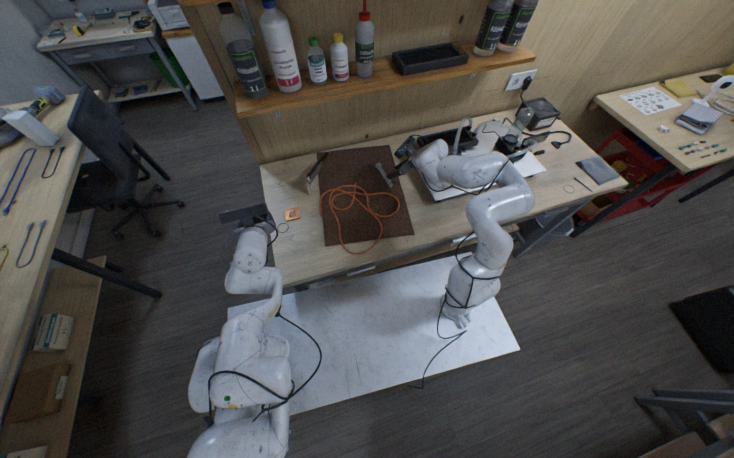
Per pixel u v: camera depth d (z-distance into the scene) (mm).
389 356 968
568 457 1413
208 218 2207
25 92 1954
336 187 1207
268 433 474
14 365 933
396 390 1573
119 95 2799
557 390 1569
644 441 1446
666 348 1684
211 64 882
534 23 1116
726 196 2304
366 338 1000
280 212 1142
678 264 1979
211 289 1894
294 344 990
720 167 2479
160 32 2528
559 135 1386
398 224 1103
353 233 1082
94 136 1470
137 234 2131
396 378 932
